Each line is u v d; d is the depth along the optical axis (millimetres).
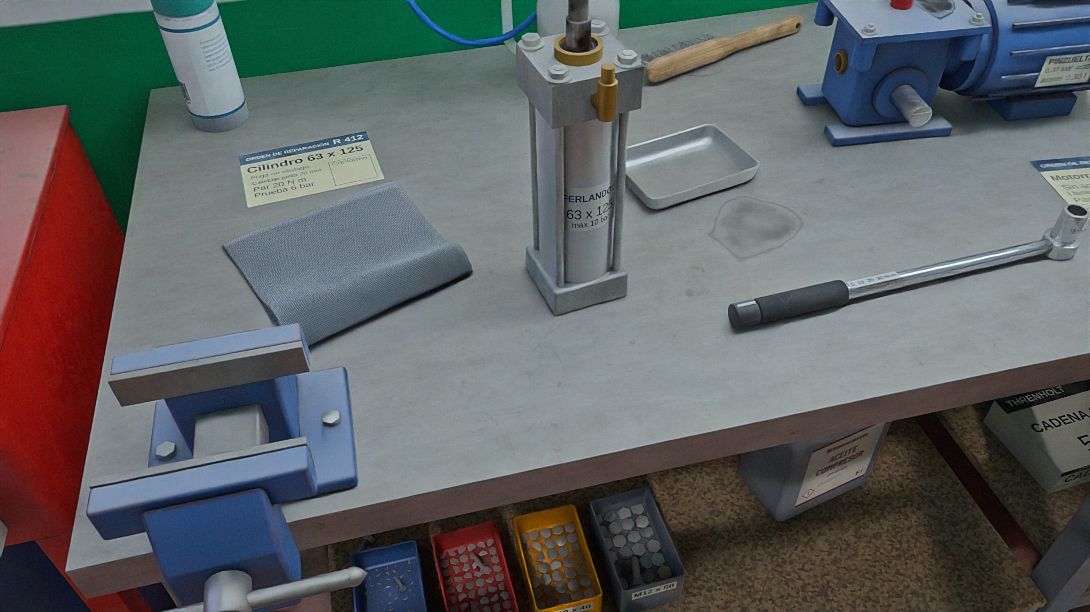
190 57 956
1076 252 837
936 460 1475
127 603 987
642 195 893
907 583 1313
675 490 1440
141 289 824
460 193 928
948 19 909
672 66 1081
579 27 632
